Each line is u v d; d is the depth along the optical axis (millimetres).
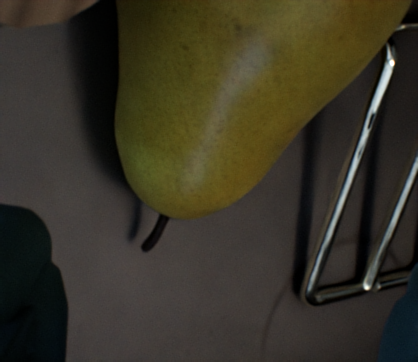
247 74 203
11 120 232
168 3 199
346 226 306
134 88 222
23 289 96
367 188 307
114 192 254
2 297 93
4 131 232
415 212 323
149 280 268
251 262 287
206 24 197
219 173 224
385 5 201
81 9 70
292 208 291
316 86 209
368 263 309
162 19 202
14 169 236
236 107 210
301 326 306
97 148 248
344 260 310
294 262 297
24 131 235
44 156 240
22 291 96
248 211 282
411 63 305
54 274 102
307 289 295
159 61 210
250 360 297
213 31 197
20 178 237
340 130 294
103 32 240
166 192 230
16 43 228
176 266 272
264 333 298
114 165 252
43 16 68
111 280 260
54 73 235
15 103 232
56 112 238
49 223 245
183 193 228
